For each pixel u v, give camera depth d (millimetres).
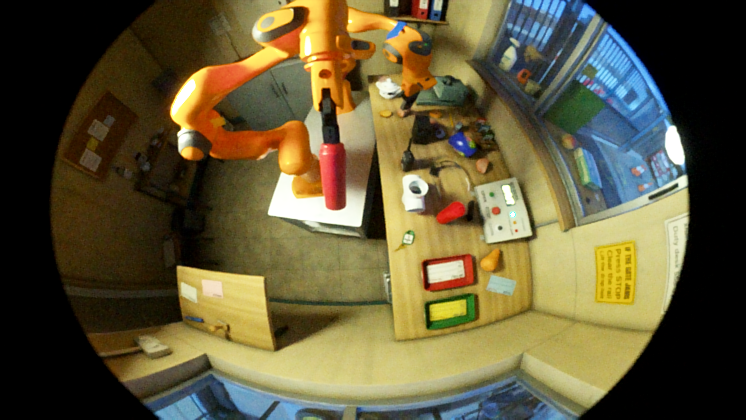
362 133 1012
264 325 486
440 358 400
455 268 654
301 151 547
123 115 485
